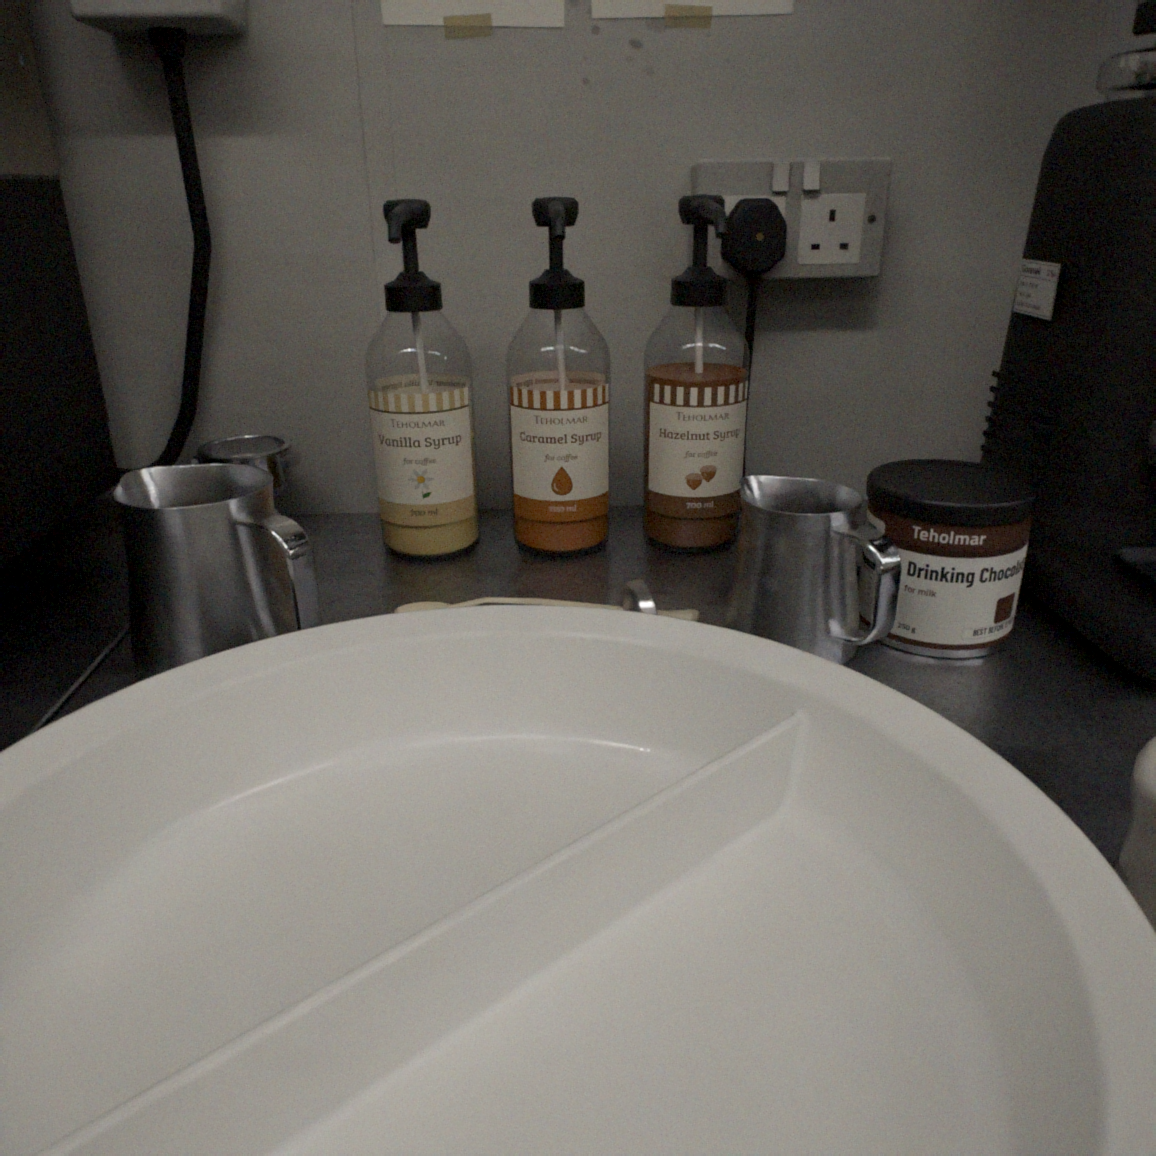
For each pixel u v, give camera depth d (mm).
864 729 370
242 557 487
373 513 802
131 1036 298
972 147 733
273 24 679
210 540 475
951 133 728
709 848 368
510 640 447
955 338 789
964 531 515
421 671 444
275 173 716
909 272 766
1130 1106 212
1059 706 494
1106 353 572
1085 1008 242
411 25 683
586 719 447
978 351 794
